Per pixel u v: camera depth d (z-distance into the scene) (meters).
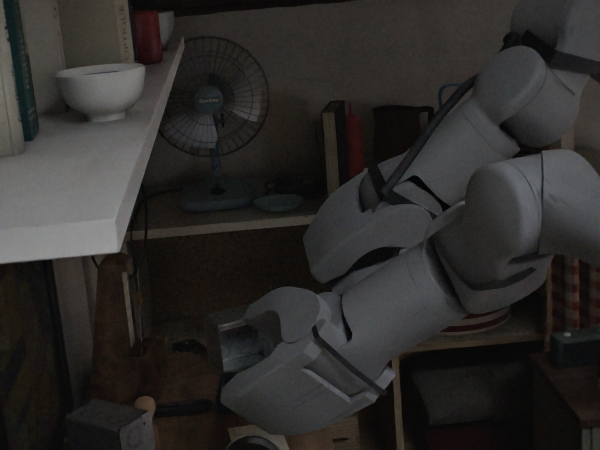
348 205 0.947
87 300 1.877
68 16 0.957
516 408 2.622
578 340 2.209
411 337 0.774
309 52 2.695
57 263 1.612
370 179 0.946
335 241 0.926
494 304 0.746
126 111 0.894
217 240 2.794
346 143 2.444
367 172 0.966
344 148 2.408
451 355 2.820
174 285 2.819
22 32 0.786
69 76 0.825
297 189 2.499
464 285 0.736
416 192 0.910
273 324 0.869
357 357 0.789
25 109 0.778
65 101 0.849
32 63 0.902
